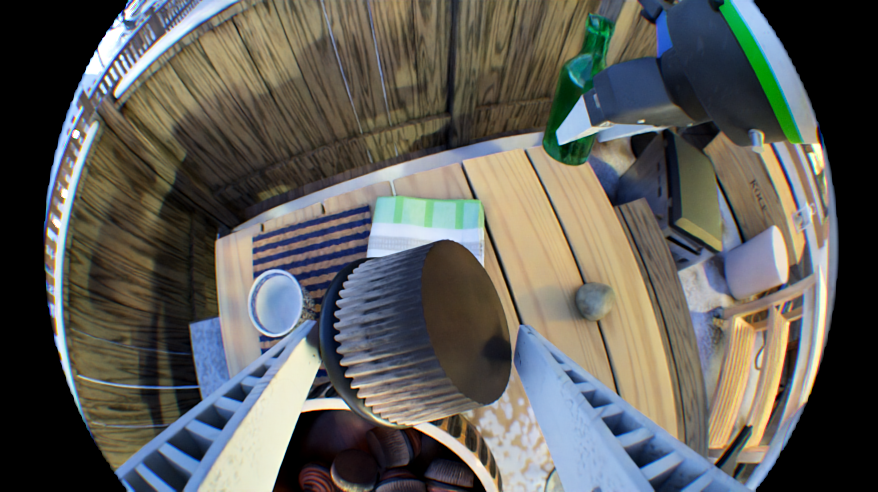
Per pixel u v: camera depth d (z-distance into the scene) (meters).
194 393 0.688
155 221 0.715
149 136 0.560
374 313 0.076
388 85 0.897
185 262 0.878
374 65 0.796
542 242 0.442
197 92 0.575
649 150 1.044
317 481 0.262
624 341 0.391
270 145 0.943
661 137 0.941
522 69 0.969
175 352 0.677
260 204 1.295
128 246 0.542
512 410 0.364
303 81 0.751
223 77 0.587
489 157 0.490
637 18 0.711
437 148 1.386
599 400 0.057
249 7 0.430
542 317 0.406
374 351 0.073
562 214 0.457
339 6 0.554
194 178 0.862
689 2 0.063
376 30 0.672
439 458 0.294
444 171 0.480
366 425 0.340
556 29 0.789
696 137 1.520
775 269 0.735
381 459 0.278
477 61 0.842
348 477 0.255
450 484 0.260
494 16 0.712
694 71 0.086
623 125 0.252
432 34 0.742
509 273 0.427
